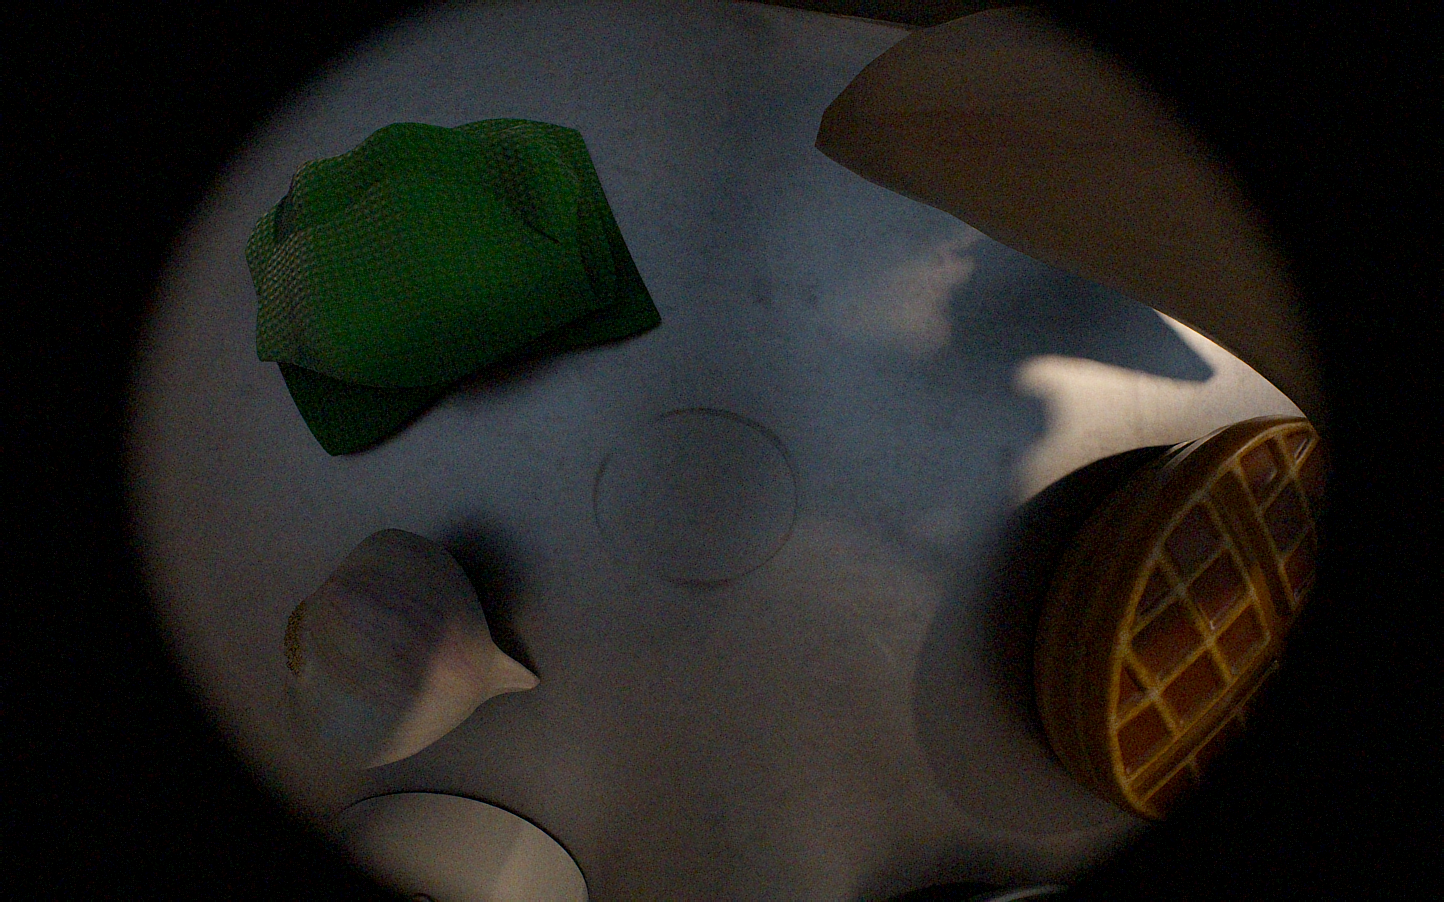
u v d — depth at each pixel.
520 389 0.155
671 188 0.159
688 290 0.160
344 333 0.121
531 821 0.157
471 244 0.130
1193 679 0.141
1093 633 0.141
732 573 0.163
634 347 0.158
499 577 0.155
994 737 0.173
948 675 0.171
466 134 0.125
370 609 0.102
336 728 0.101
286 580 0.148
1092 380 0.175
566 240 0.135
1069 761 0.162
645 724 0.160
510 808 0.156
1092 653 0.140
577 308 0.140
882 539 0.168
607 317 0.151
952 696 0.171
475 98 0.152
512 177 0.129
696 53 0.159
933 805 0.172
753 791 0.164
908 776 0.170
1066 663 0.151
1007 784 0.175
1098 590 0.144
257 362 0.146
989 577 0.172
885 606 0.168
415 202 0.121
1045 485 0.174
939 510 0.170
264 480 0.147
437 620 0.111
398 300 0.124
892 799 0.170
